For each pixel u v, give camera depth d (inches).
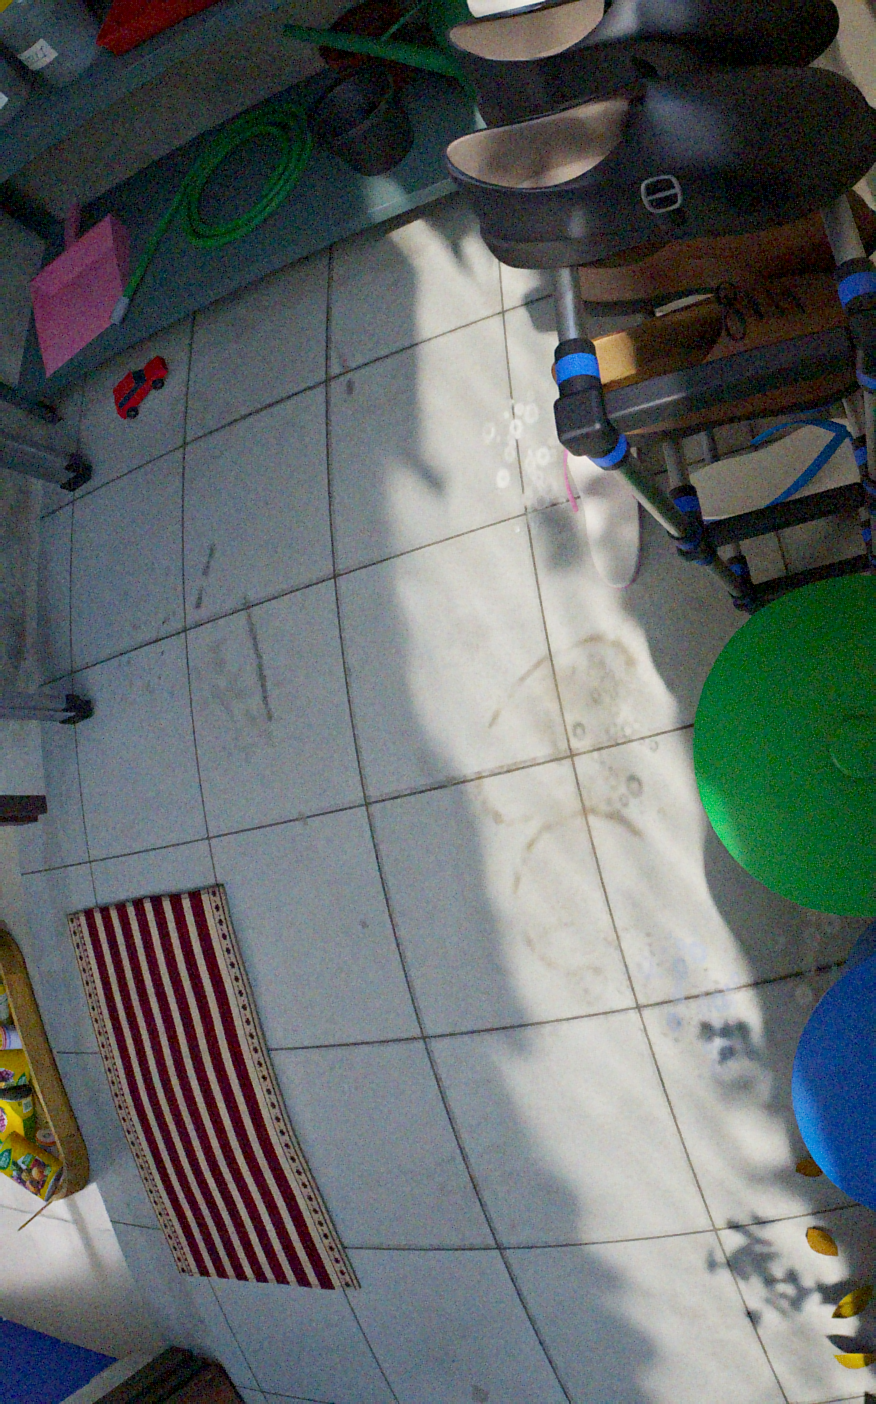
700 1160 29.84
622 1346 27.22
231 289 36.86
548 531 36.34
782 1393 26.69
